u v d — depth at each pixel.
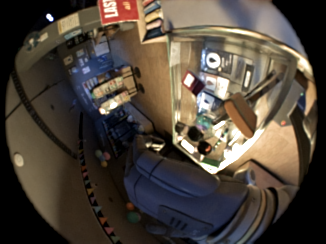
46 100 1.062
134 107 5.072
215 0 0.099
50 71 1.334
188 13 0.201
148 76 2.340
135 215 1.173
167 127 3.120
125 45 2.330
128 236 0.661
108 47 3.510
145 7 0.463
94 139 3.796
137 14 0.269
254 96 0.146
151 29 0.682
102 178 2.140
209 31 0.211
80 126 2.880
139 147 0.073
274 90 0.346
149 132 4.159
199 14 0.180
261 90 0.121
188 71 0.377
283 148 0.393
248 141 0.291
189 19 0.220
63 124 1.665
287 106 0.250
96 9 0.652
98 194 1.346
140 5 0.455
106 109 2.407
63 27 0.437
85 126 3.479
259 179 0.621
